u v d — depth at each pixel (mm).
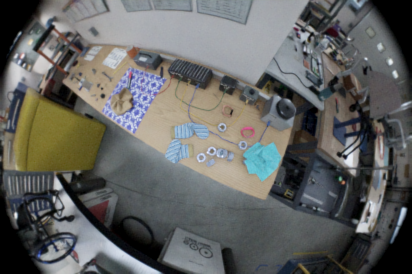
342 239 1102
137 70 742
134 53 728
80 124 1043
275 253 1225
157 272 516
